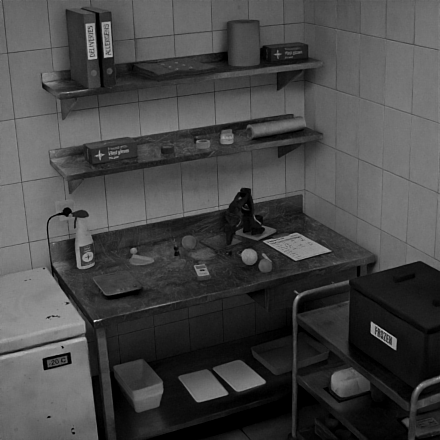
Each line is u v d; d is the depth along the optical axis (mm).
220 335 4598
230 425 4191
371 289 3150
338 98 4081
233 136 3998
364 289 3161
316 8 4110
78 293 3673
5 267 3937
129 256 4051
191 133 4126
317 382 3592
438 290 3119
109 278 3770
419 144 3564
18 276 3846
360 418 3322
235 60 3915
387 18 3603
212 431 4147
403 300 3052
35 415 3434
